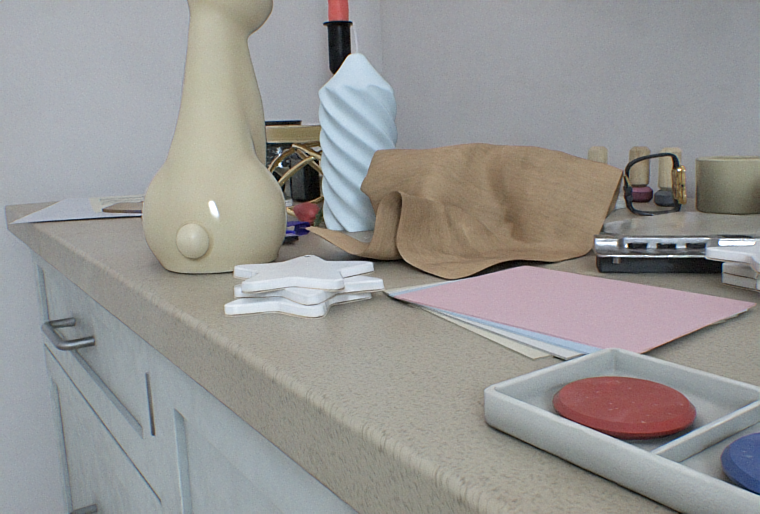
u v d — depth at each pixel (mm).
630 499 183
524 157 539
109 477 771
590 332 311
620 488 189
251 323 355
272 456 361
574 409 216
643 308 346
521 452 210
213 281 454
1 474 1059
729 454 185
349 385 268
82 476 922
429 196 537
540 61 997
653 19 844
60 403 996
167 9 1093
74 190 1058
